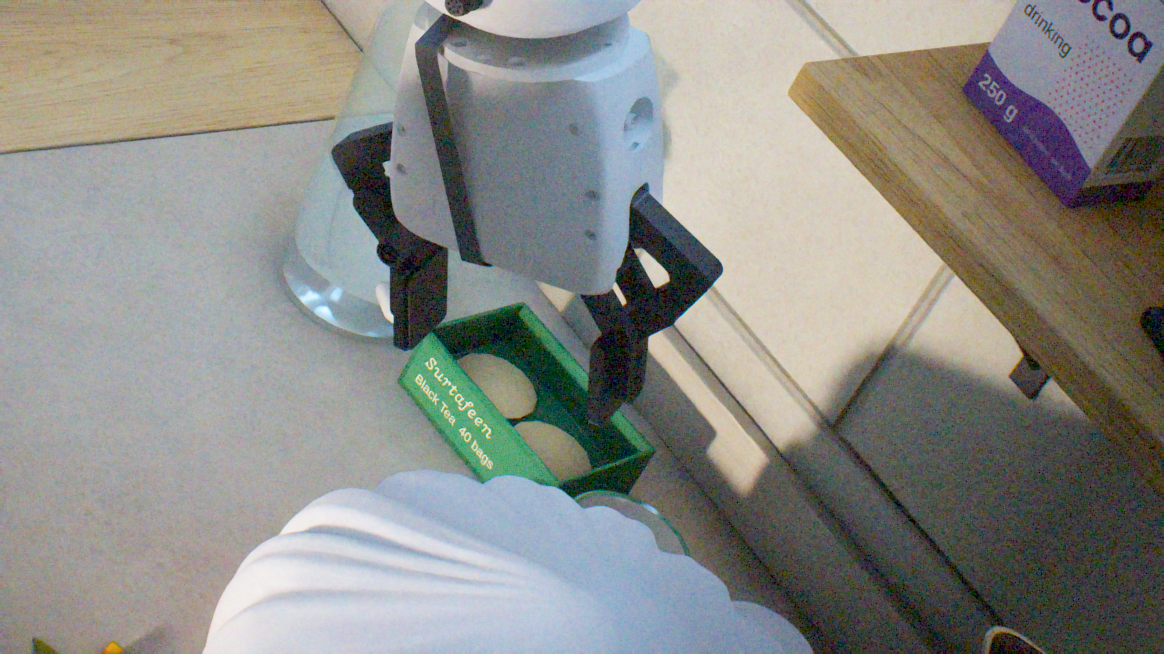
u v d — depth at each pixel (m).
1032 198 1.082
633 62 0.828
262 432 1.365
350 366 1.447
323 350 1.449
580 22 0.798
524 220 0.855
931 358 1.351
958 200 1.053
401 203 0.889
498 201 0.857
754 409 1.463
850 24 1.388
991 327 1.316
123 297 1.415
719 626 1.043
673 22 1.502
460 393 1.409
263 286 1.477
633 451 1.428
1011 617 1.309
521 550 1.016
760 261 1.454
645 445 1.420
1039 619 1.294
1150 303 1.046
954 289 1.336
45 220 1.444
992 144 1.111
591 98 0.818
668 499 1.460
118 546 1.243
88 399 1.329
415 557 1.010
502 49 0.824
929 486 1.355
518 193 0.850
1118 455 1.249
